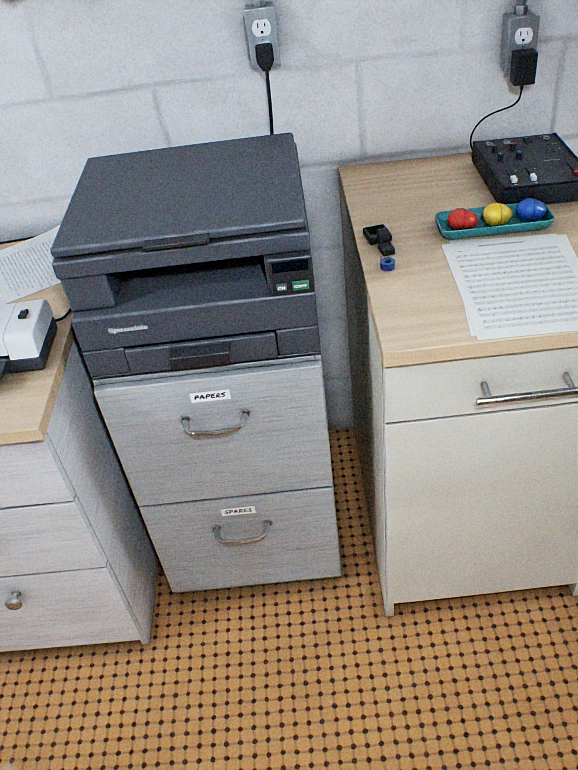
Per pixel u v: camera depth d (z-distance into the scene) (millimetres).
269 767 1346
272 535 1498
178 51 1318
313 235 1596
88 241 1059
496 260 1155
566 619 1509
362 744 1361
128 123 1404
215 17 1281
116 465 1475
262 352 1181
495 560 1403
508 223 1233
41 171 1461
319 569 1591
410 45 1331
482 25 1312
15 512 1215
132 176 1220
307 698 1442
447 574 1427
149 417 1250
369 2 1277
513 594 1569
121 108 1383
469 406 1112
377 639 1524
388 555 1371
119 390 1204
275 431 1289
